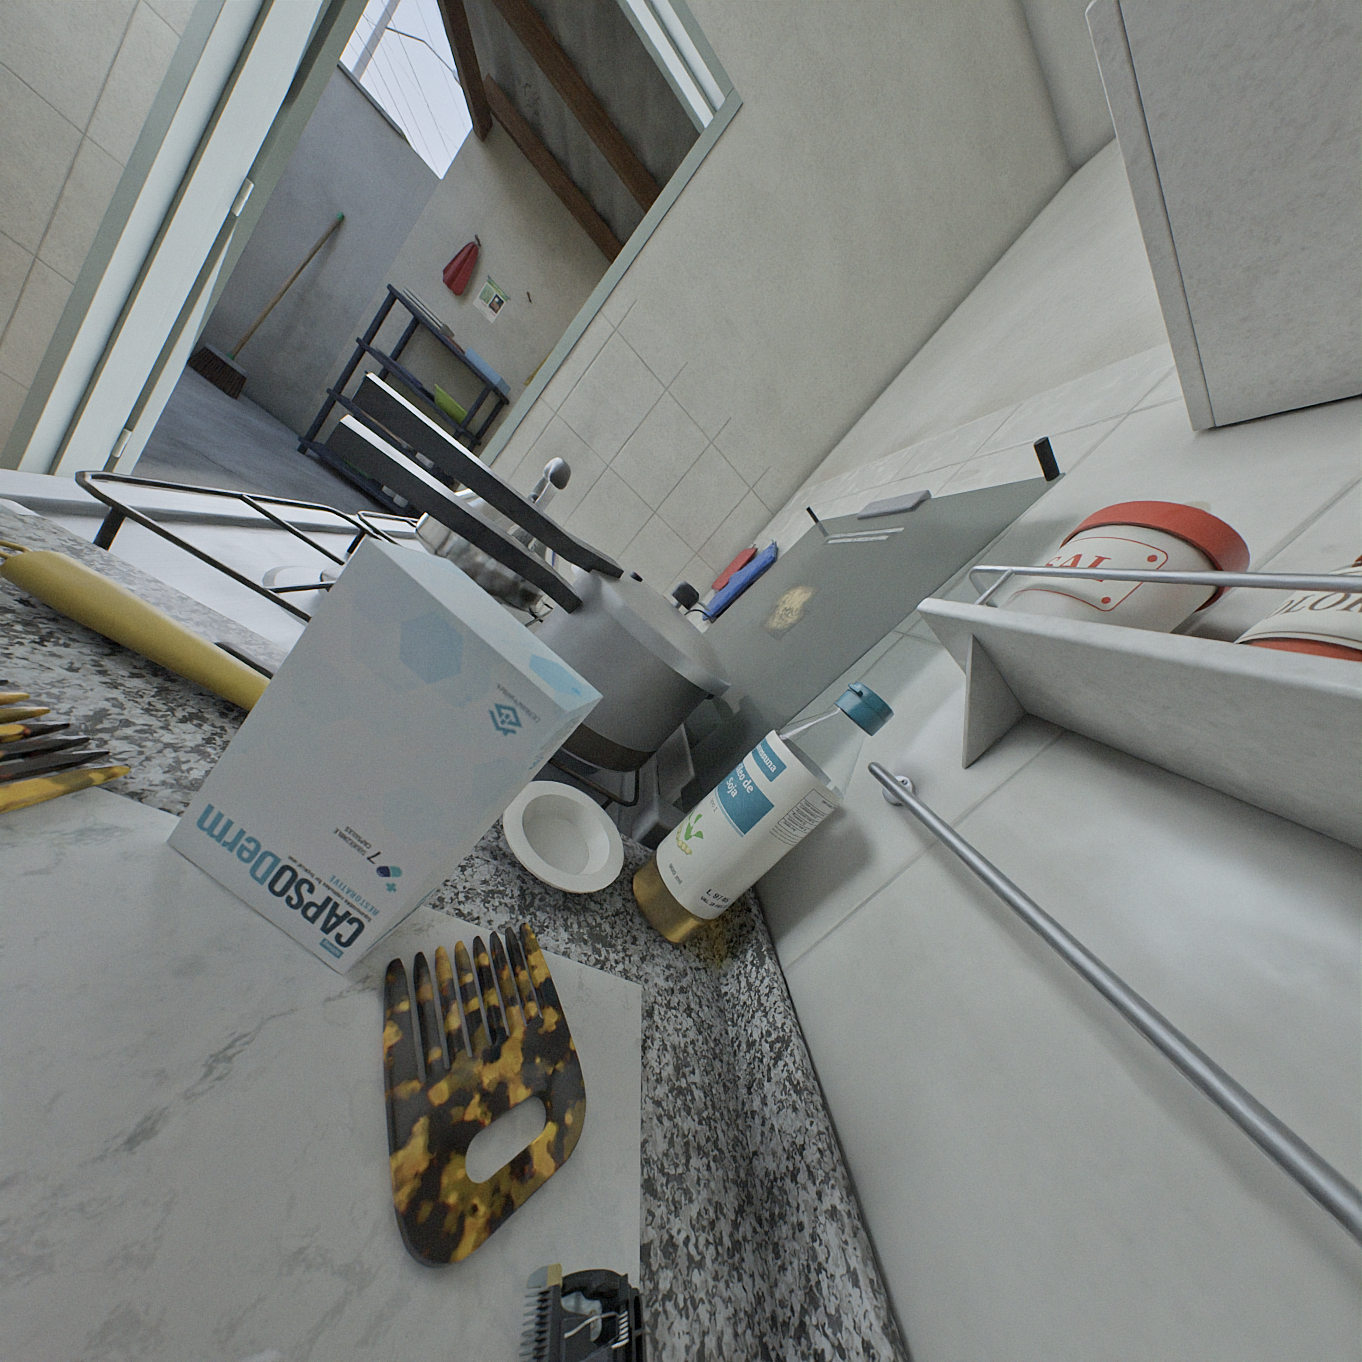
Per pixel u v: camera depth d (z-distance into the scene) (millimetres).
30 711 139
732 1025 264
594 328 1088
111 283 908
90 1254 85
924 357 1144
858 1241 164
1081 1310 128
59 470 1039
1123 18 192
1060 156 1131
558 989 202
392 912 141
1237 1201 120
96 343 951
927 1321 148
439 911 192
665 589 1399
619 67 1723
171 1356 84
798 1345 156
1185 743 165
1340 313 212
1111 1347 121
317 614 122
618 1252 144
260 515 363
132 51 790
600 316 1080
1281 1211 115
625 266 1047
